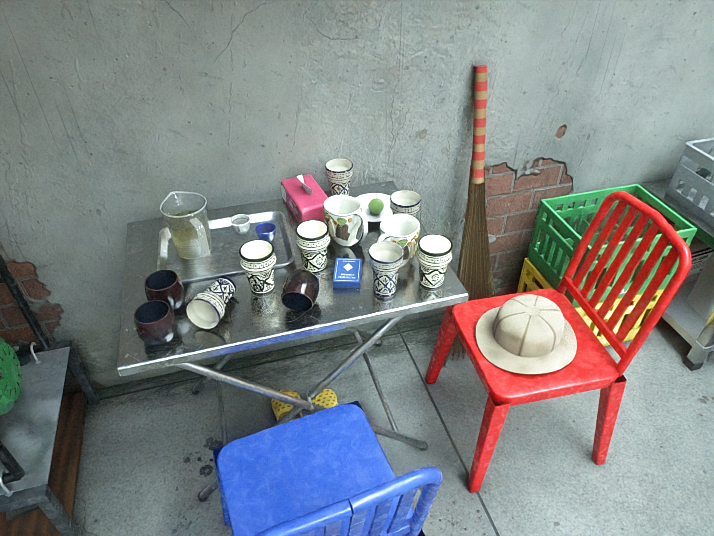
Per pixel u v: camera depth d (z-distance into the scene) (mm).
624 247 1459
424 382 1951
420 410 1858
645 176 2058
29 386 1582
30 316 1555
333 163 1557
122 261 1648
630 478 1657
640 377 1957
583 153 1900
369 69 1493
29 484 1345
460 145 1733
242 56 1378
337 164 1564
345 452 1297
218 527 1555
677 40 1718
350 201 1419
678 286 1293
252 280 1254
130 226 1511
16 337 1710
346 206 1434
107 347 1838
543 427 1800
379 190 1644
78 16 1225
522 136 1780
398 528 1071
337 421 1364
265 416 1846
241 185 1602
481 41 1534
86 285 1665
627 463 1696
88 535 1542
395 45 1472
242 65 1392
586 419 1822
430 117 1639
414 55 1504
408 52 1494
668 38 1704
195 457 1729
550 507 1590
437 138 1692
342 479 1243
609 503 1597
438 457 1719
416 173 1752
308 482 1239
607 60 1691
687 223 1786
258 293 1282
